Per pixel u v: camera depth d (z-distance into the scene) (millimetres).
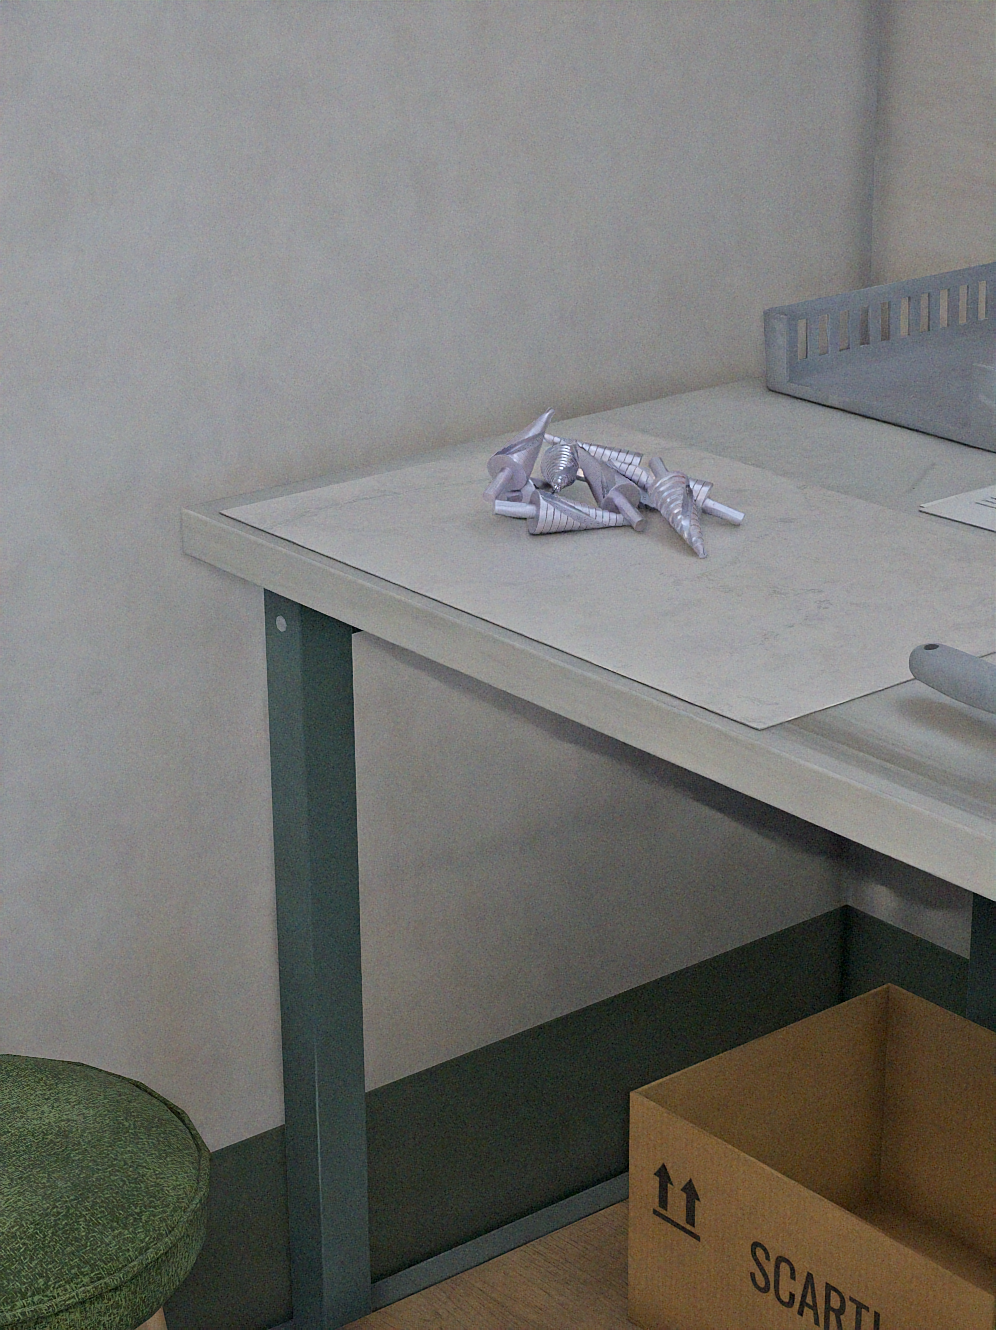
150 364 2156
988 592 1772
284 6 2147
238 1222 2451
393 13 2213
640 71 2392
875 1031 2259
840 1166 2278
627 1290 2204
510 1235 2290
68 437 2127
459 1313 2175
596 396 2460
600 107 2375
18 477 2108
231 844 2333
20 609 2141
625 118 2396
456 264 2321
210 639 2263
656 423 2158
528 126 2331
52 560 2147
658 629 1711
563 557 1845
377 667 2383
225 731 2298
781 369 2228
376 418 2311
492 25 2279
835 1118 2257
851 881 2854
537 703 1691
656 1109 2074
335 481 2019
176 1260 1874
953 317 2372
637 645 1685
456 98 2275
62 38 2033
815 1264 1970
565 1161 2699
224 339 2194
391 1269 2588
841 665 1650
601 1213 2311
